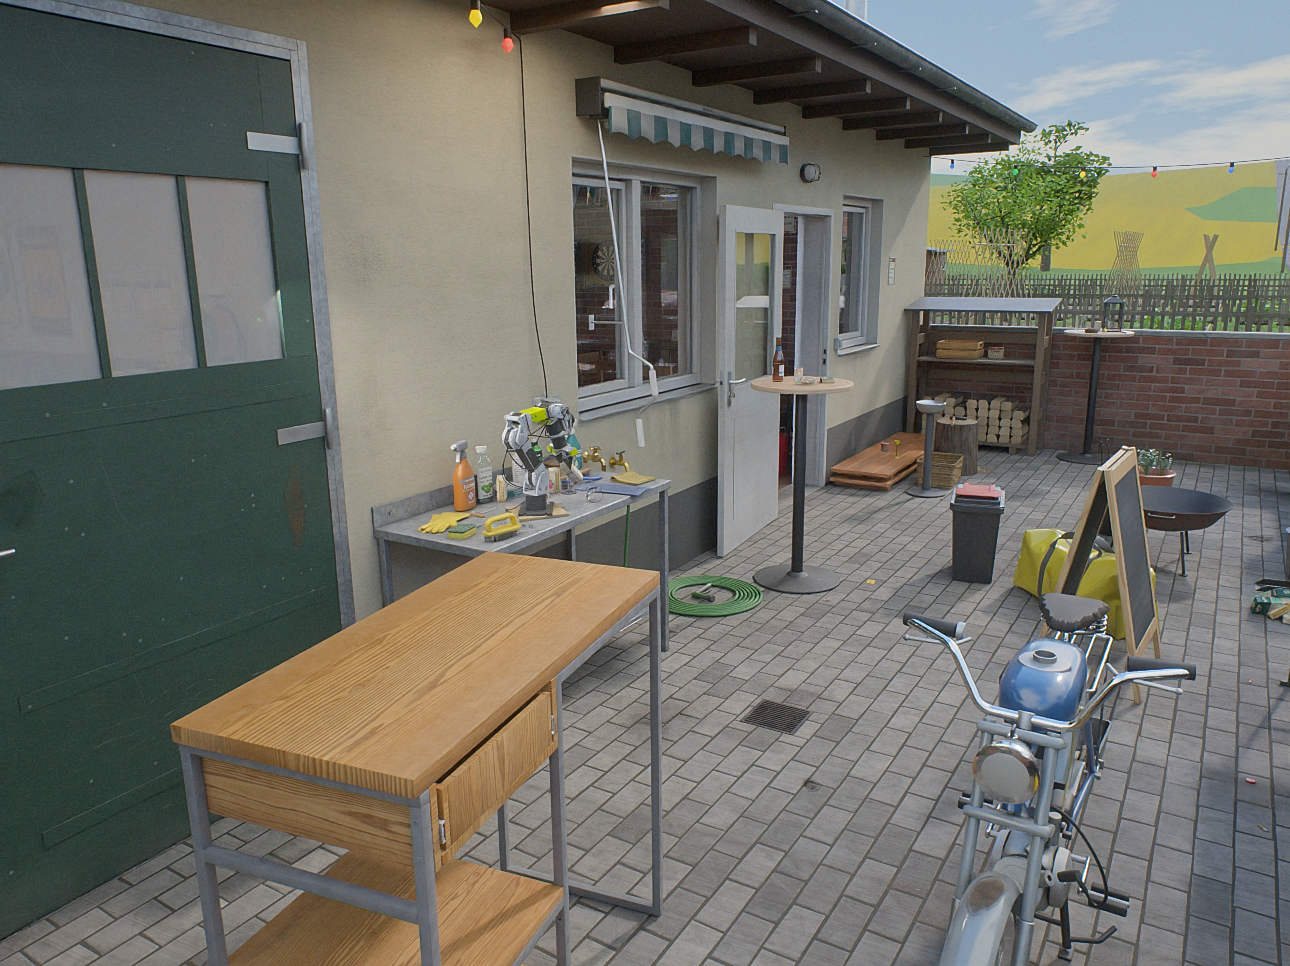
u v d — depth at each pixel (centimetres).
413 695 171.3
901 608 481.8
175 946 249.6
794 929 253.0
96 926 257.6
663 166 488.2
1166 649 428.2
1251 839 289.1
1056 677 204.3
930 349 906.9
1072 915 256.9
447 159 358.1
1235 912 257.6
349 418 331.9
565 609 212.2
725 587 513.1
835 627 458.6
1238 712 369.1
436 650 190.9
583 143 428.6
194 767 164.8
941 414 877.6
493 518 327.1
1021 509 665.3
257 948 180.7
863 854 284.3
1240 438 786.5
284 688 174.8
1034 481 746.5
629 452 490.9
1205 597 491.8
